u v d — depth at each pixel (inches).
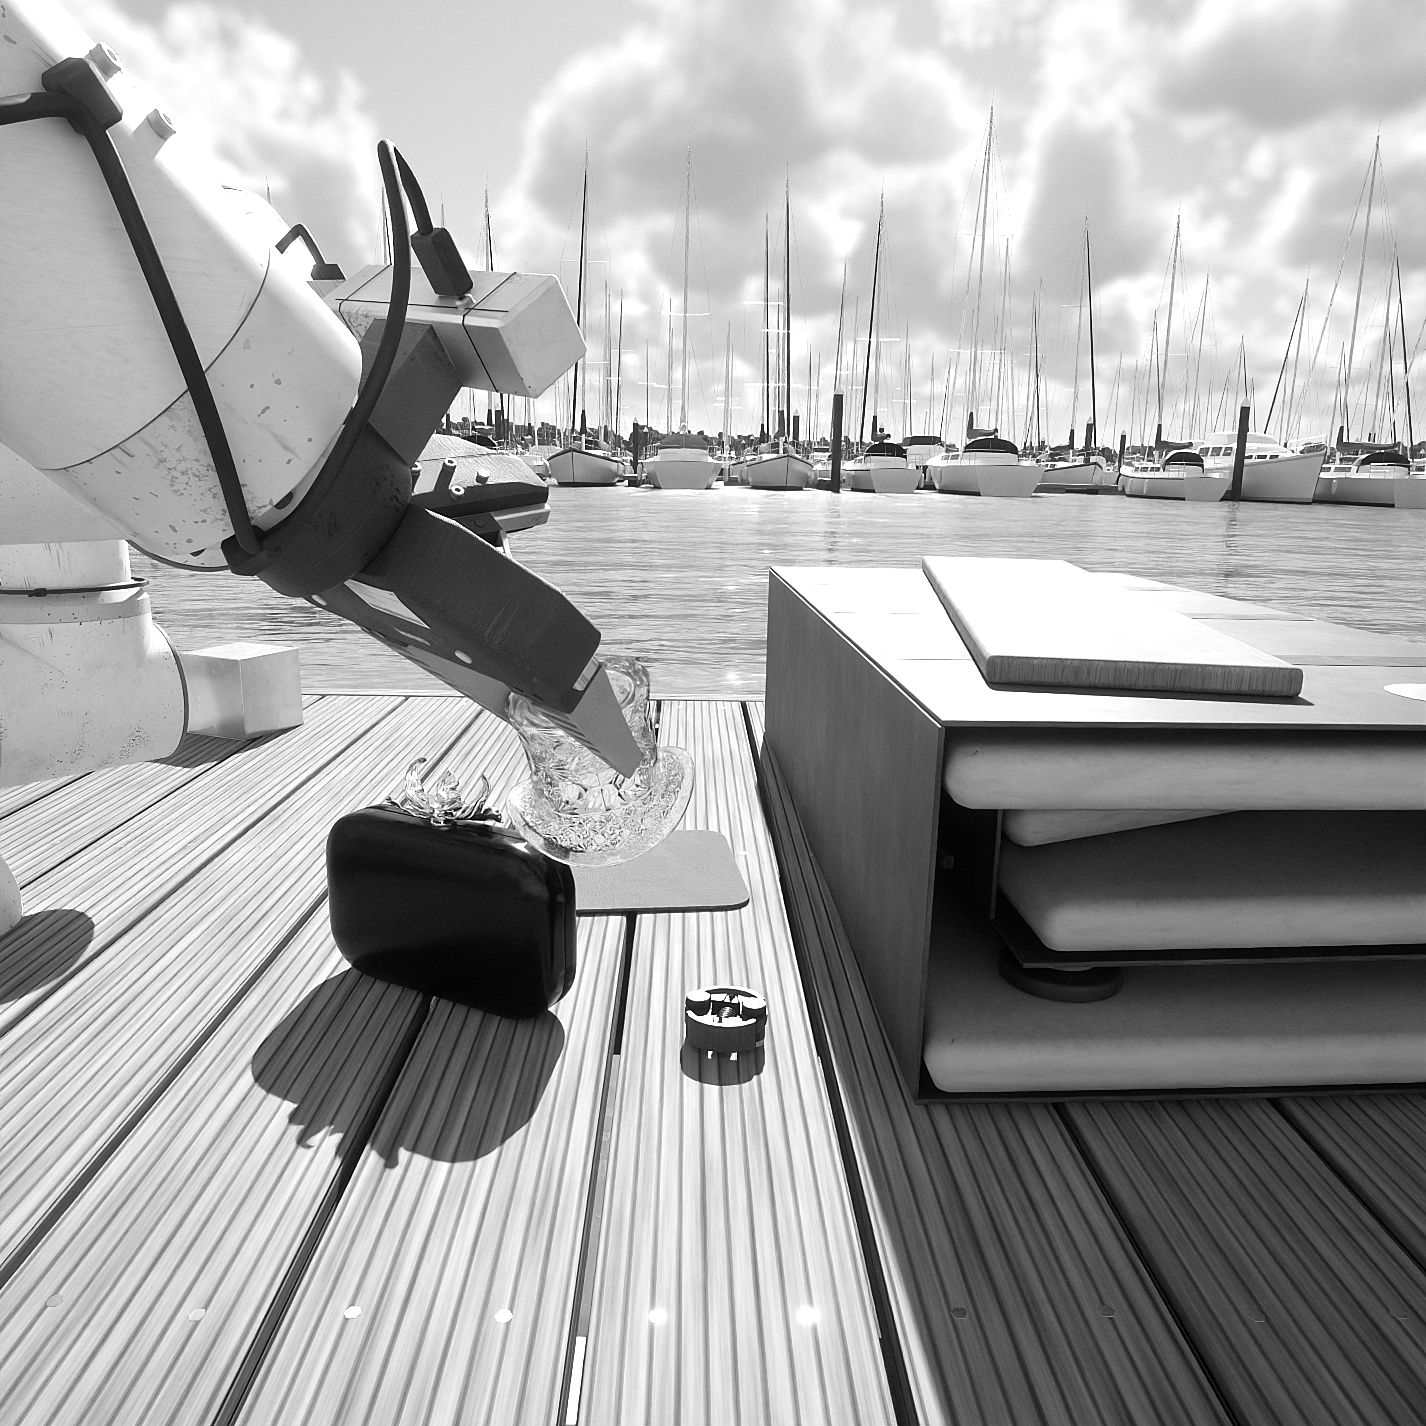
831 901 34.72
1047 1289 18.12
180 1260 18.36
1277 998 24.79
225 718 53.39
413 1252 18.79
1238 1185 20.90
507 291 11.74
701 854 38.36
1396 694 25.13
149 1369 16.05
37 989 27.72
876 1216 19.93
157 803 43.92
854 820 30.80
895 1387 17.14
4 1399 15.36
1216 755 21.62
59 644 31.37
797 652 43.78
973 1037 22.93
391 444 12.23
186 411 9.39
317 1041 25.65
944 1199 20.43
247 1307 17.37
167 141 9.01
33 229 8.03
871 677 28.55
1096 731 23.32
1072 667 24.99
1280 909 22.99
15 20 7.68
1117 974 24.96
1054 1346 16.89
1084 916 22.80
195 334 9.16
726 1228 19.55
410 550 11.69
